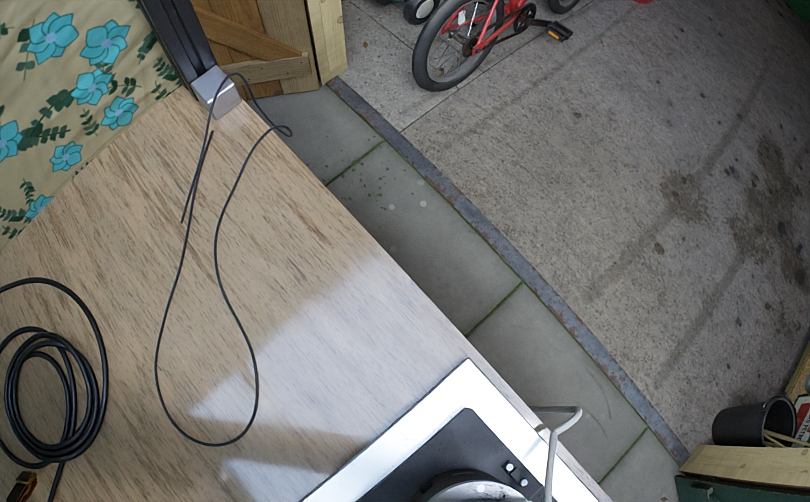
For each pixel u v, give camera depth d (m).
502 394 0.404
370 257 0.450
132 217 0.462
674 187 1.452
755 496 0.803
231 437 0.407
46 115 0.380
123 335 0.430
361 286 0.443
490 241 1.395
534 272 1.371
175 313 0.436
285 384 0.420
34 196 0.442
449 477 0.344
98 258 0.451
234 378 0.421
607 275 1.372
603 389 1.285
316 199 0.465
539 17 1.638
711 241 1.402
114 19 0.360
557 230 1.408
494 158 1.468
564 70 1.567
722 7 1.736
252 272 0.446
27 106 0.352
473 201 1.430
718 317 1.333
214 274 0.446
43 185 0.443
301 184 0.469
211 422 0.410
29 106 0.354
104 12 0.345
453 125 1.498
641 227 1.412
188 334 0.431
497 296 1.358
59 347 0.416
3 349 0.424
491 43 1.412
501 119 1.506
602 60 1.587
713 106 1.553
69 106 0.397
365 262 0.448
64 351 0.421
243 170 0.473
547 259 1.384
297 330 0.432
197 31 0.411
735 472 0.942
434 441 0.379
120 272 0.447
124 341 0.429
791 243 1.403
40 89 0.351
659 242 1.399
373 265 0.448
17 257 0.452
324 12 1.234
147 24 0.396
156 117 0.493
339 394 0.418
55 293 0.441
